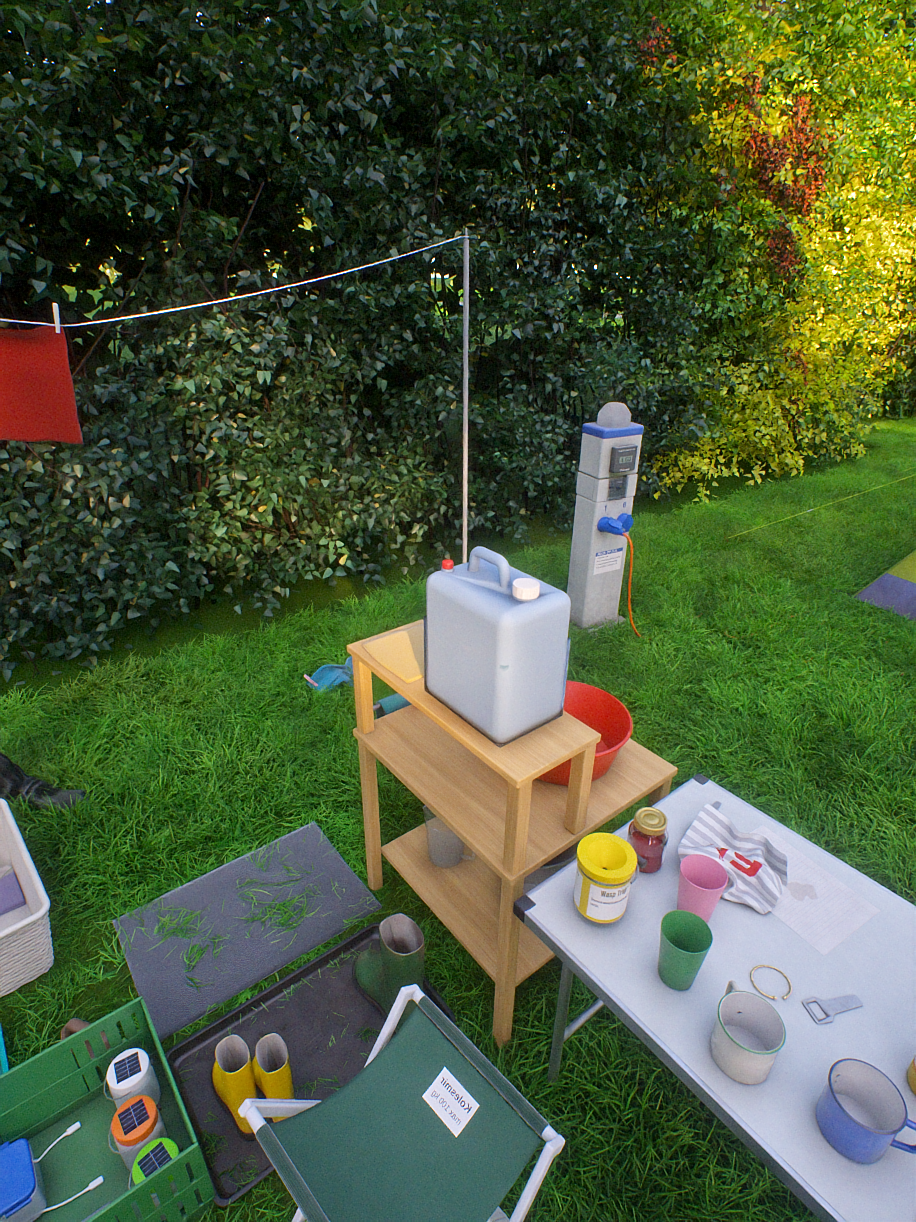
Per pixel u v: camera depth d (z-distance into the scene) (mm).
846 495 5210
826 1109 859
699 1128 1353
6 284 2808
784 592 3585
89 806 2107
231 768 2349
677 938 1071
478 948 1575
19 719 2572
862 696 2735
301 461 3140
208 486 3332
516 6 4244
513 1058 1490
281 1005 1604
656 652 3056
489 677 1174
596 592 3185
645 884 1224
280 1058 1349
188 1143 1348
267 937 1763
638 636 3154
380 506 3717
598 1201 1272
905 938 1130
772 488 5210
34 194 2573
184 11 2411
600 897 1103
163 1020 1563
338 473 3246
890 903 1192
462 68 3368
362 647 1537
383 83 3081
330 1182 950
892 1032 991
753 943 1119
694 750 2368
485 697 1201
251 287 3600
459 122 3127
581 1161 1319
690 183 4417
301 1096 1429
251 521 3736
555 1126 1354
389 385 4313
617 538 3102
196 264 3138
